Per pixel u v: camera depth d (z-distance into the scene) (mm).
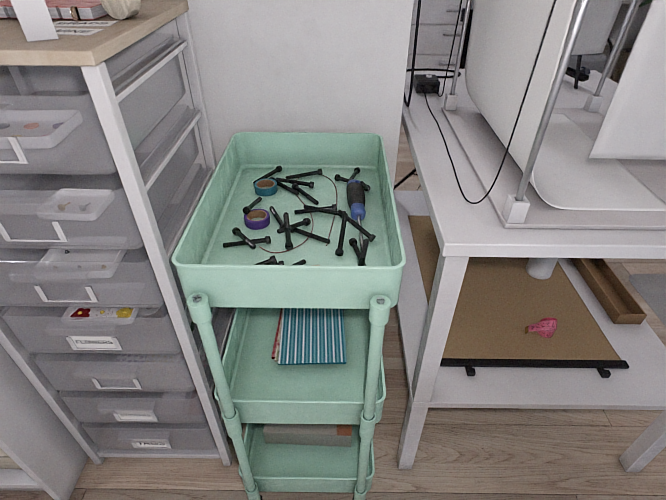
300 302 563
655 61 473
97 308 876
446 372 933
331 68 814
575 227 622
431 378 821
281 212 755
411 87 912
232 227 717
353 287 544
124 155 528
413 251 1272
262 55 800
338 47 790
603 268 1191
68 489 1012
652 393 895
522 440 1138
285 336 898
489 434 1150
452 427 1165
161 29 774
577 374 931
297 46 790
